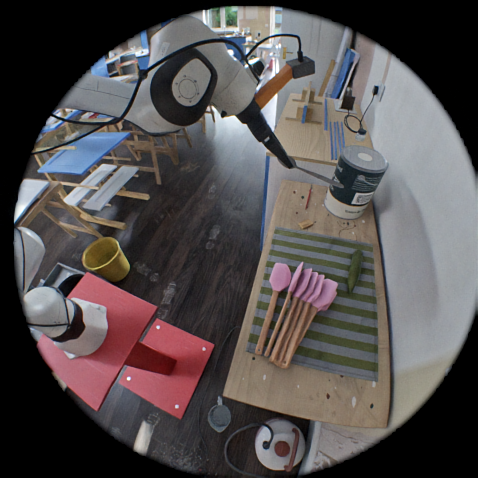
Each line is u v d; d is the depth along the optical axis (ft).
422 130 1.883
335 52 7.337
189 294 4.870
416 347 1.465
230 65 0.985
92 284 2.237
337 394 1.553
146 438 3.104
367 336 1.828
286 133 3.575
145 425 3.250
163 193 7.130
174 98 0.846
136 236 5.956
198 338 4.230
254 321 1.935
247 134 9.794
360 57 4.941
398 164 2.390
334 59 7.541
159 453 2.951
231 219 6.352
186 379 3.752
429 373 1.214
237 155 8.602
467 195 1.198
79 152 4.899
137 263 5.391
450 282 1.271
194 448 3.068
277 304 2.034
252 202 6.819
